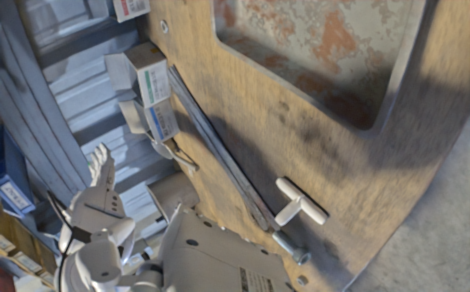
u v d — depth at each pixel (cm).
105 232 16.3
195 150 61.0
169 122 61.5
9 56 42.7
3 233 48.8
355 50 18.4
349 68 19.6
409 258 140.1
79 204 35.4
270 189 40.2
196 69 41.7
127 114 64.1
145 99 52.9
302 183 32.6
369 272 180.0
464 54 12.1
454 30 12.0
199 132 53.5
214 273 11.4
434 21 12.8
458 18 11.4
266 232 49.4
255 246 17.7
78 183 69.1
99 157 56.2
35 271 57.8
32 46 48.4
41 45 49.7
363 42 17.5
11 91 47.0
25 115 51.7
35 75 49.1
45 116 55.1
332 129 24.5
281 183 34.2
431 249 123.1
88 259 12.6
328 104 20.1
